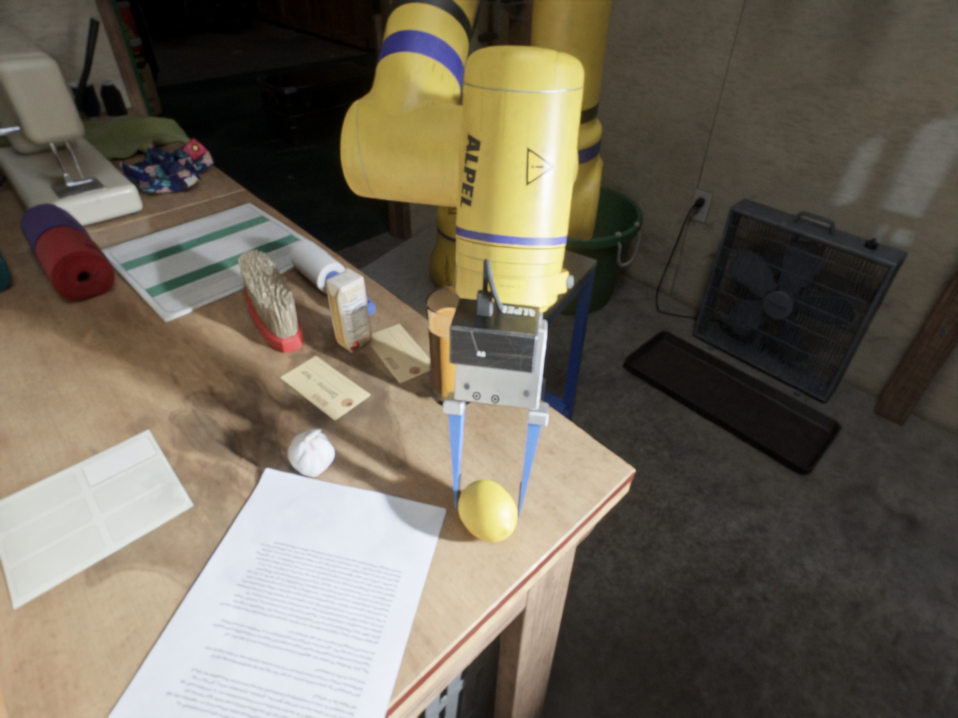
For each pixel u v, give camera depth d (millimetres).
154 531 575
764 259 2075
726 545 1499
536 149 430
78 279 896
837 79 1700
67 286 875
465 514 555
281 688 462
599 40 899
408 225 2784
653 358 2114
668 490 1639
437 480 634
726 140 2012
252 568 544
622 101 2259
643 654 1276
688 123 2091
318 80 3883
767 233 1953
